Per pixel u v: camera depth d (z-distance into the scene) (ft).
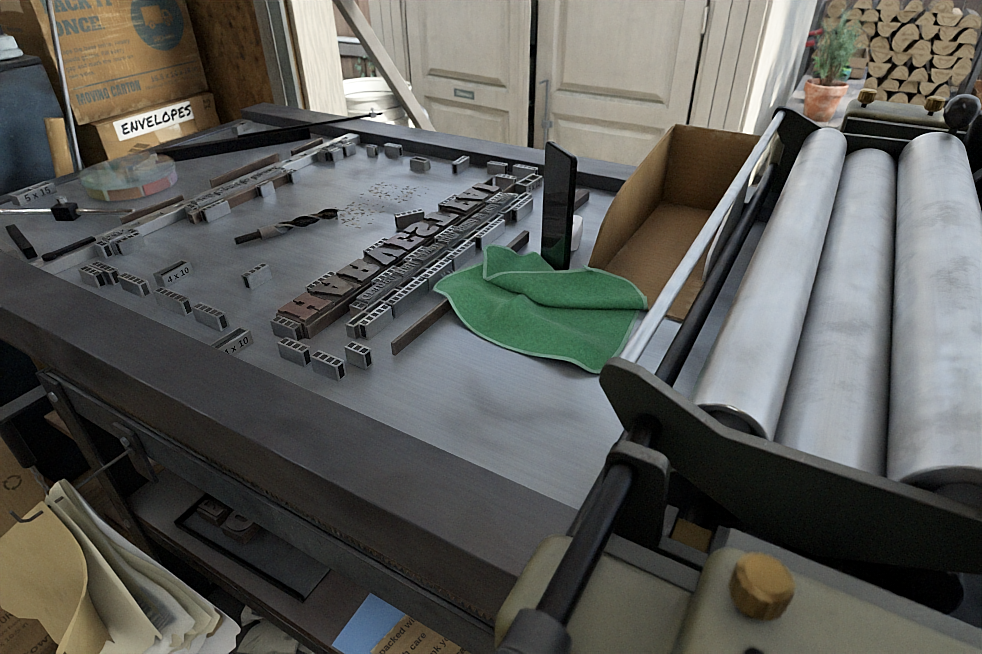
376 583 1.789
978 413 0.983
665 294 1.303
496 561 1.259
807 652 0.695
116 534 2.125
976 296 1.281
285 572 2.672
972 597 1.254
